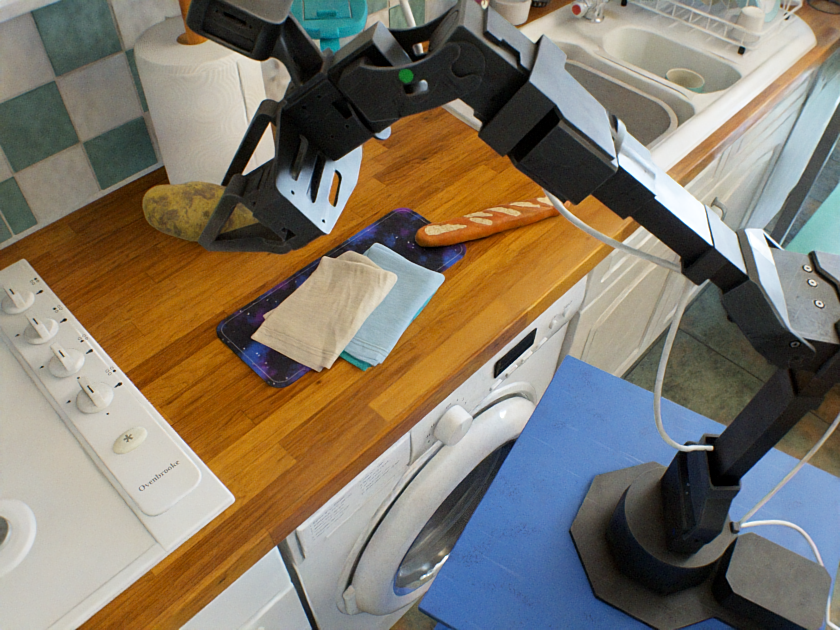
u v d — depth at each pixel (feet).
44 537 2.093
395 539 3.153
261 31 1.091
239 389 2.532
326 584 3.162
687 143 3.631
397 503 3.159
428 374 2.603
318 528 2.591
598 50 4.391
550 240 3.123
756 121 4.080
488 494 2.751
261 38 1.101
